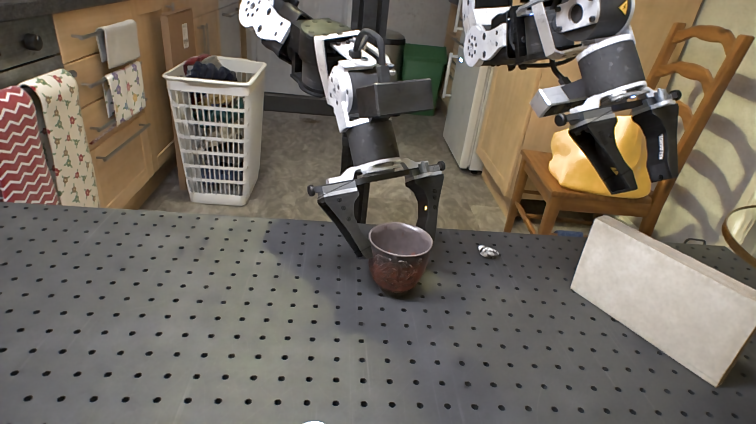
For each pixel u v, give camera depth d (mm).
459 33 3393
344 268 588
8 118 1042
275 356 449
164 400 395
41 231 594
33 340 438
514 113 2219
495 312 542
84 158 1352
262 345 460
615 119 479
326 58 562
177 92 2036
